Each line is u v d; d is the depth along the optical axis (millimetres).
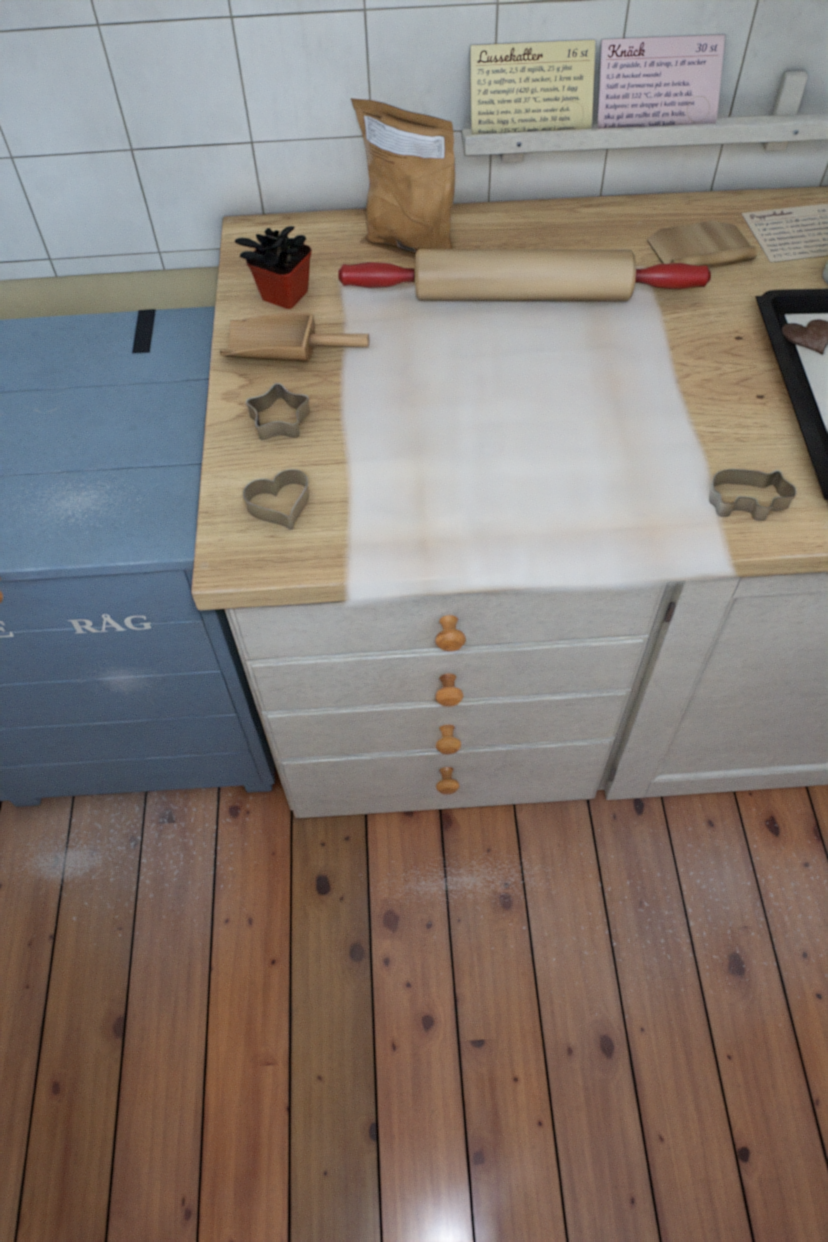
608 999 1502
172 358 1298
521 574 967
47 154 1219
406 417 1090
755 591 1094
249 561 983
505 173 1281
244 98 1177
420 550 986
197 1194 1366
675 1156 1381
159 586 1177
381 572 971
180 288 1409
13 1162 1391
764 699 1329
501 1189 1363
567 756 1424
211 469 1052
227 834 1663
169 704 1418
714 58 1158
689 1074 1441
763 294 1168
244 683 1418
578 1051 1462
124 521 1145
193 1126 1415
